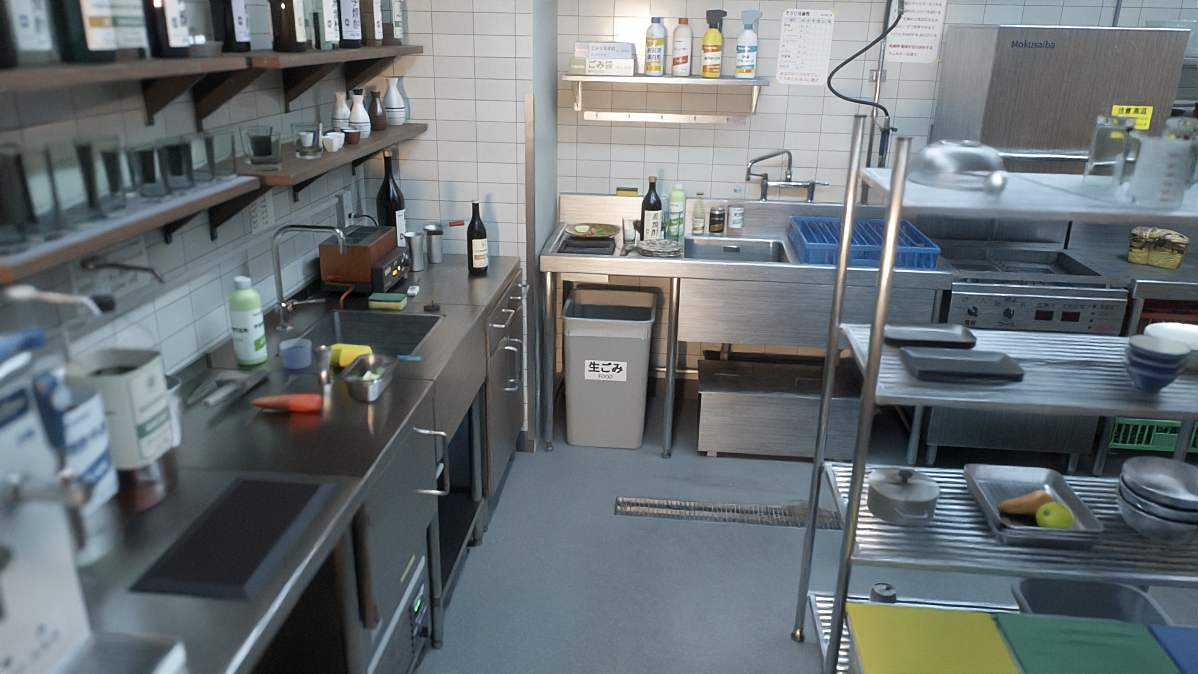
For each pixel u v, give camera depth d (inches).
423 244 131.20
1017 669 66.55
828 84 131.52
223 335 90.10
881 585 90.44
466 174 126.96
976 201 66.93
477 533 115.20
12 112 60.00
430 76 122.68
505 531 119.50
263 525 59.04
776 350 158.68
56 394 38.67
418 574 87.97
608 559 113.74
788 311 129.57
